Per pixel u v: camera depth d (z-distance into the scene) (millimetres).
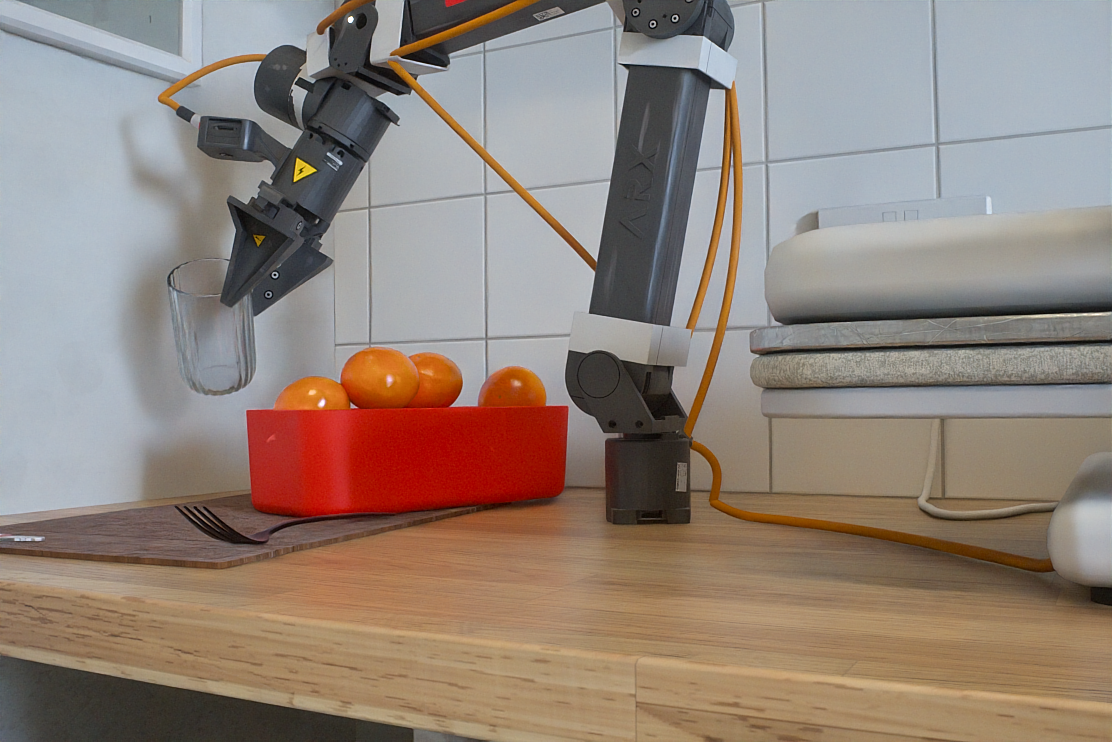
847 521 753
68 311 903
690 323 796
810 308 486
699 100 765
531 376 940
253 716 1058
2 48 850
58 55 897
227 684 455
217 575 545
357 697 422
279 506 783
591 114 1062
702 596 477
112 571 558
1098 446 848
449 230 1139
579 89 1069
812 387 480
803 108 963
